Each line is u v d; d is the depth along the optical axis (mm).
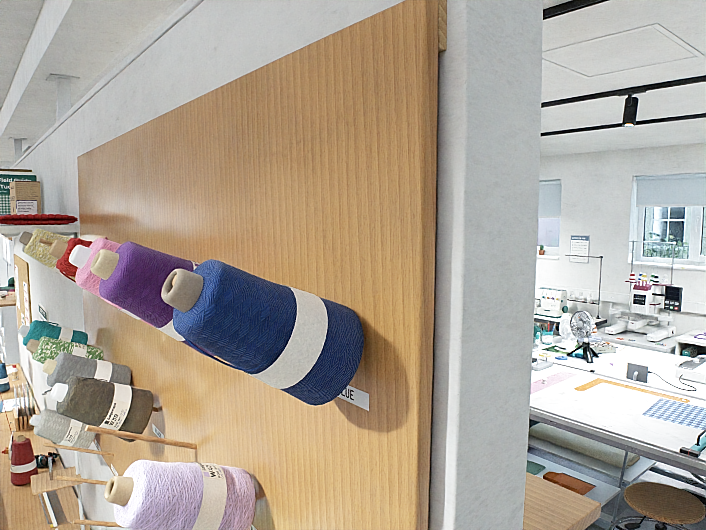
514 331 451
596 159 5507
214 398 735
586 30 1929
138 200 975
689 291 4849
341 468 496
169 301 366
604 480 3515
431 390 418
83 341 1365
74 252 683
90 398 850
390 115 415
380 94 423
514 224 438
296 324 396
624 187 5288
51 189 2043
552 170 5928
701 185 4756
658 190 5069
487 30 397
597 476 3574
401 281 416
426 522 428
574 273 5787
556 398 2597
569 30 1936
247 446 659
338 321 428
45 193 2188
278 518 605
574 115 3574
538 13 439
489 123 406
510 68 419
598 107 3293
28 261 2886
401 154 408
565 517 663
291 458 571
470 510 432
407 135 401
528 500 707
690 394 2590
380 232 433
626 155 5250
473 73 390
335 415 499
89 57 1752
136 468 561
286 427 576
